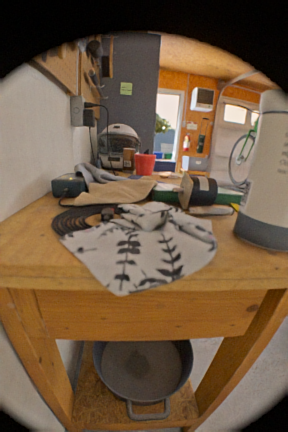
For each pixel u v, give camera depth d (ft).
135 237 0.777
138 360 2.373
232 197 1.518
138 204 1.404
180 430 2.222
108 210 1.064
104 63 3.298
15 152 1.073
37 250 0.723
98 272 0.646
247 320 0.991
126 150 3.015
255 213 0.814
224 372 1.441
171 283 0.707
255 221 0.822
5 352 0.989
